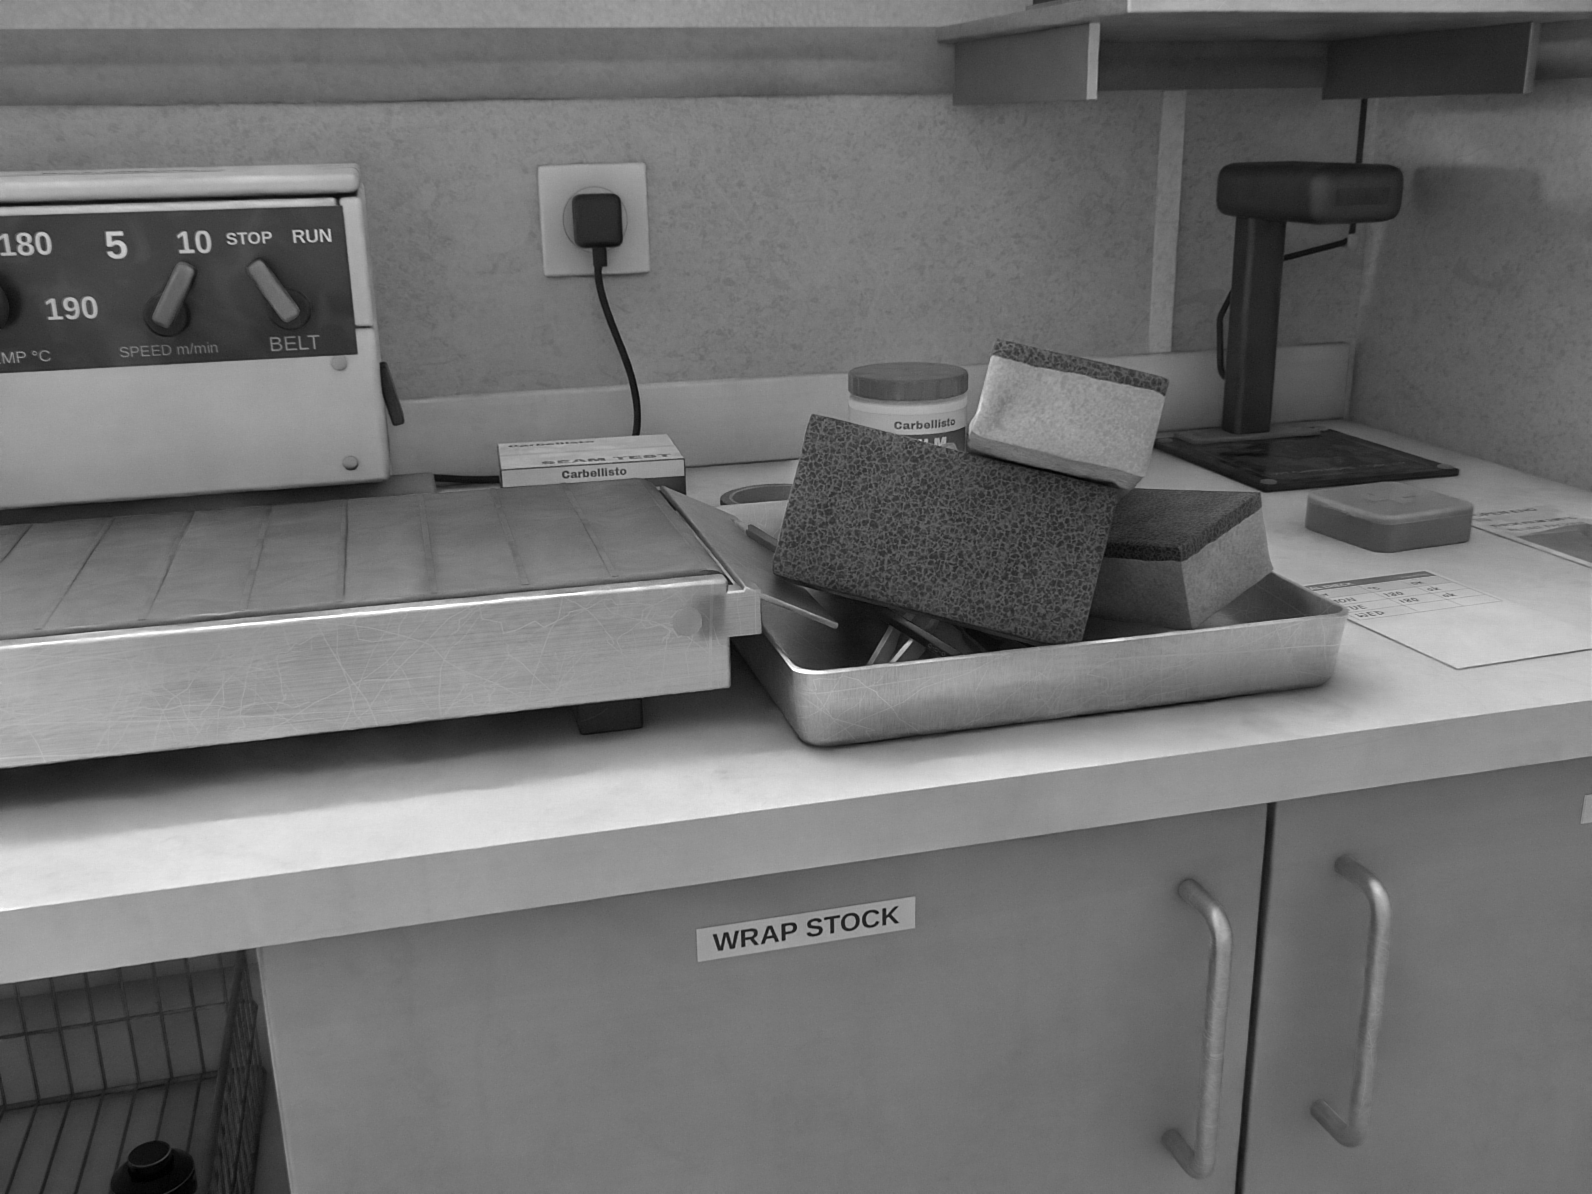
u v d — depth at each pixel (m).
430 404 1.168
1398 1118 0.793
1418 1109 0.795
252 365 0.801
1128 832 0.695
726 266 1.213
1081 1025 0.720
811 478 0.705
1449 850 0.748
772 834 0.624
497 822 0.612
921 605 0.701
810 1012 0.678
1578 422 1.132
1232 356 1.268
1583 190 1.106
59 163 1.068
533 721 0.716
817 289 1.238
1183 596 0.739
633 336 1.210
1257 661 0.718
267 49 1.075
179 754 0.685
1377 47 1.224
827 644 0.804
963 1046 0.705
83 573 0.701
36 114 1.056
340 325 0.807
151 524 0.786
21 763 0.622
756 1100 0.684
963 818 0.646
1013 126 1.241
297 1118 0.627
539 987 0.639
